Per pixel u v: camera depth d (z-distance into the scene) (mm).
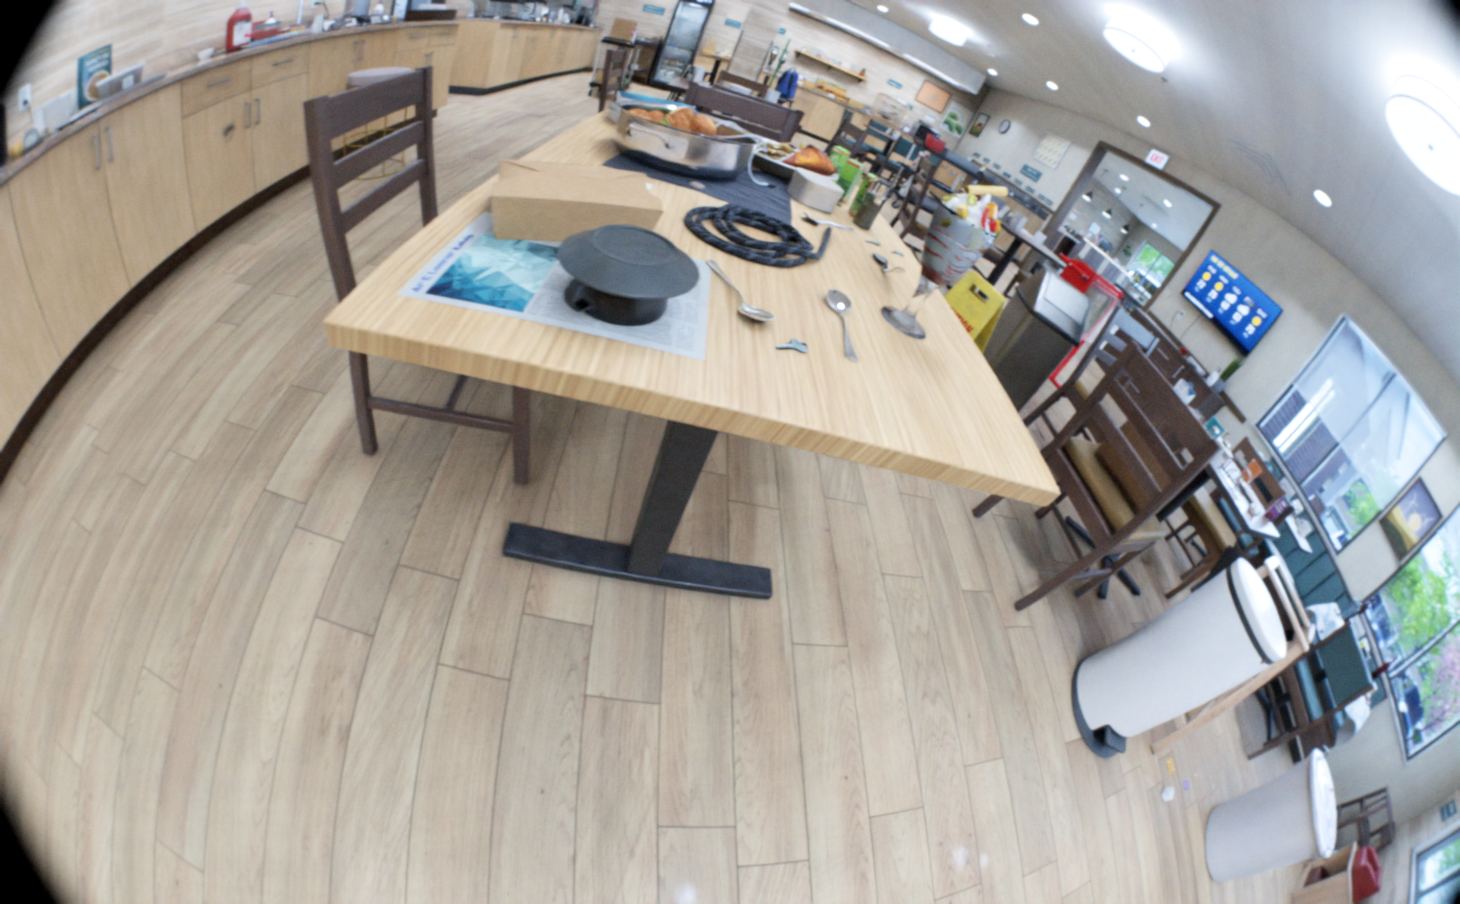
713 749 847
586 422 1306
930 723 1035
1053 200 5556
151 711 303
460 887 482
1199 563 1939
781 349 476
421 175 807
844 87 7111
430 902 435
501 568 939
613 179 493
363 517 859
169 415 673
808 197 903
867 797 862
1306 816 492
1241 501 1073
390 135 632
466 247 416
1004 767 993
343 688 619
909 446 445
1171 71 1845
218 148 867
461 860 519
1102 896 723
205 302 935
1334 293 1790
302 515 781
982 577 1456
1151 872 781
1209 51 1232
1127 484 1248
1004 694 1161
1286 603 845
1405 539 1054
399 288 342
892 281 766
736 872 679
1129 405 1113
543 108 3747
